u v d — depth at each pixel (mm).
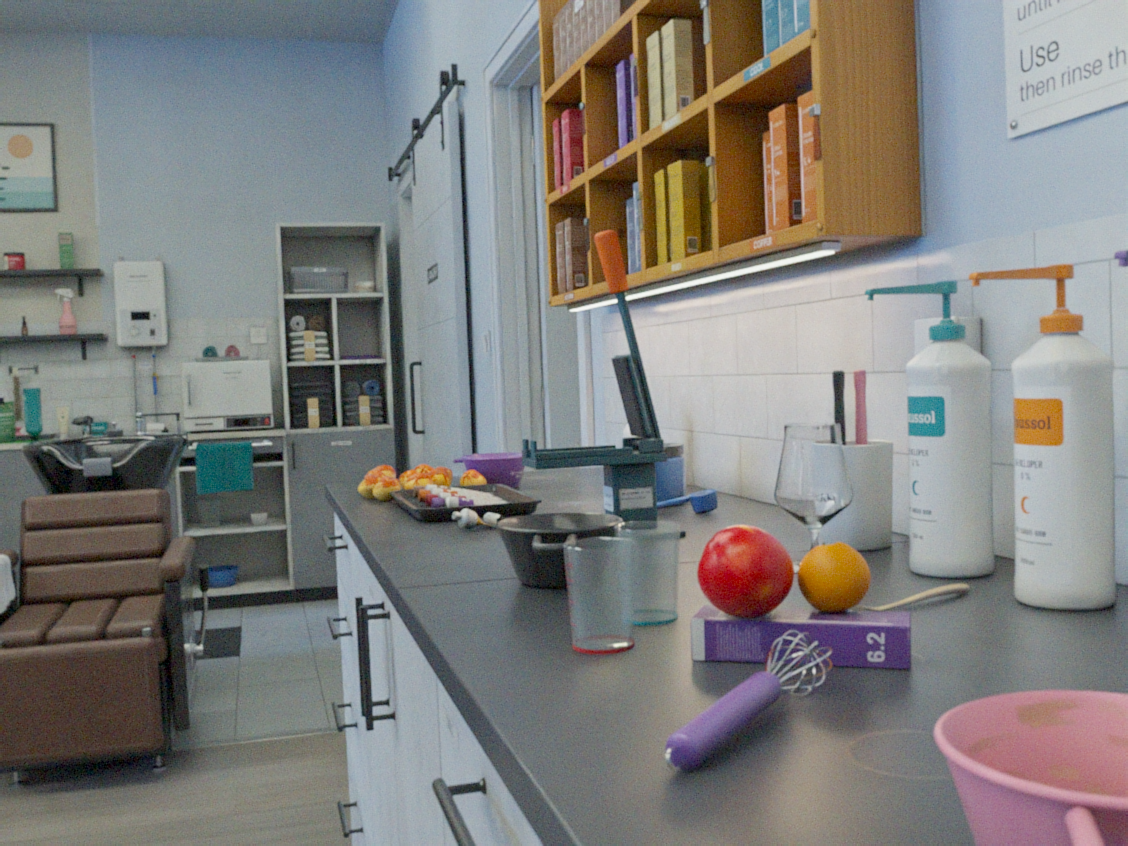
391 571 1196
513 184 3364
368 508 1793
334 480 5481
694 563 1175
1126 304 949
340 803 2073
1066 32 1003
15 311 5412
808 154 1257
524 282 3385
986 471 1034
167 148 5586
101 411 5539
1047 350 885
